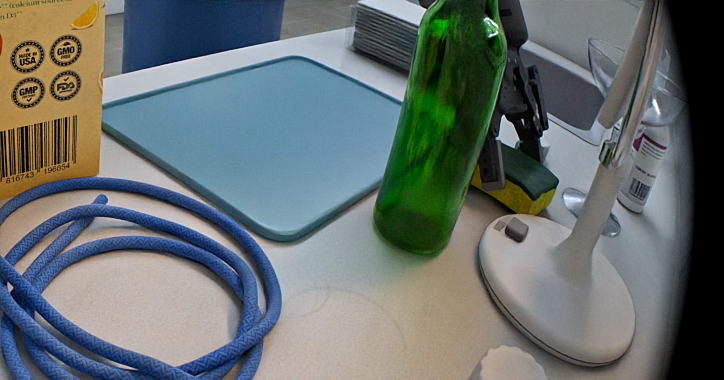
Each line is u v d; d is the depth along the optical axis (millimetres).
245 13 1132
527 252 283
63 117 371
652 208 341
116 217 353
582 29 703
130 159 424
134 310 296
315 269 316
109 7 3351
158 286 311
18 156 372
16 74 342
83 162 396
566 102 703
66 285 314
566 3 719
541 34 796
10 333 276
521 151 382
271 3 1146
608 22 641
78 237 349
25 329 270
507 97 344
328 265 318
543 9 774
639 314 237
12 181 380
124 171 410
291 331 277
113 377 253
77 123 378
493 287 276
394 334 267
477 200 368
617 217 335
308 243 336
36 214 369
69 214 346
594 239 237
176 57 1216
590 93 650
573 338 221
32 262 321
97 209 349
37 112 361
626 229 319
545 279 259
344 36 695
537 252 279
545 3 765
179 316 291
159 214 366
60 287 313
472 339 255
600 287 242
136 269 323
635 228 318
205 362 249
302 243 336
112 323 289
